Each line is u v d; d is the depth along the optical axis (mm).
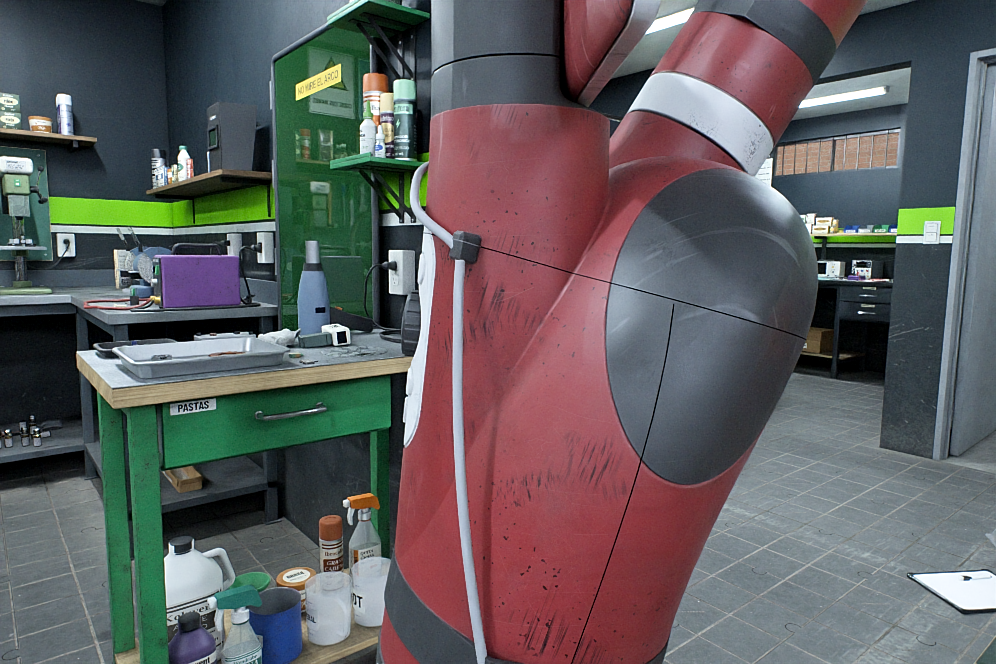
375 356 1339
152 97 3586
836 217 6163
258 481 2525
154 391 1058
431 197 279
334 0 1977
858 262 5756
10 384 3308
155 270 2220
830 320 6267
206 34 2989
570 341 249
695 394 230
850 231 5851
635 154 444
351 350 1413
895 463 3366
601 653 244
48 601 1971
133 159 3557
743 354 234
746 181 280
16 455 2822
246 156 2420
